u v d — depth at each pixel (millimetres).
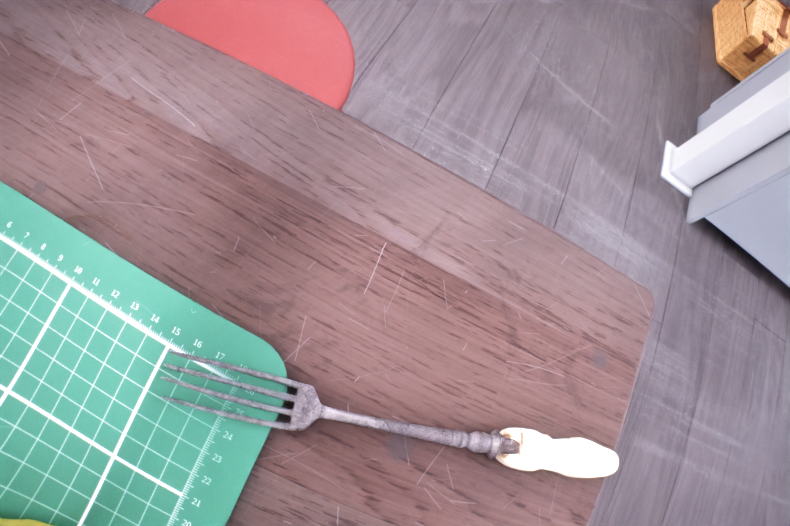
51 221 176
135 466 162
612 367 240
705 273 1289
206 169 207
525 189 1169
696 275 1274
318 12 600
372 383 203
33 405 155
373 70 1139
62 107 192
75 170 187
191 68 217
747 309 1313
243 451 177
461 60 1228
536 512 207
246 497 175
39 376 158
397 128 1111
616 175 1277
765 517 1135
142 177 197
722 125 1159
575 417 226
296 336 199
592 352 239
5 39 191
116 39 209
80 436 158
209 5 558
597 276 252
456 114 1171
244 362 187
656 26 1578
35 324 163
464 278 229
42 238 173
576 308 243
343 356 203
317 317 204
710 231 1344
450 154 1133
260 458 181
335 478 188
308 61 576
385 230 224
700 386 1176
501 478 207
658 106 1429
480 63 1244
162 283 185
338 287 211
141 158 199
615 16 1509
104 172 192
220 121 215
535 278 240
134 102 204
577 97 1318
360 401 200
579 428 225
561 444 206
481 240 237
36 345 161
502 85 1244
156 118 206
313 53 581
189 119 210
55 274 171
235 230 204
